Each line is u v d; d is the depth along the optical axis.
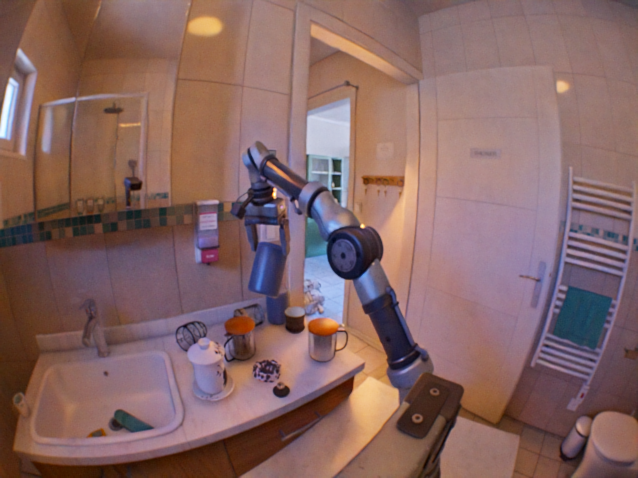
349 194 2.290
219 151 0.808
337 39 1.074
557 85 0.799
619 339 0.546
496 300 1.189
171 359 0.633
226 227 0.871
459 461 0.398
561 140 0.804
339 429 0.553
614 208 0.625
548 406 0.897
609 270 0.626
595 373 0.654
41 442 0.144
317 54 2.295
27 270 0.385
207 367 0.494
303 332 0.871
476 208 1.275
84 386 0.452
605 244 0.652
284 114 0.941
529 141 0.950
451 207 1.414
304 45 0.928
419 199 1.606
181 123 0.703
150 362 0.622
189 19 0.617
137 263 0.677
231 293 0.918
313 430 0.549
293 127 0.973
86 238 0.548
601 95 0.562
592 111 0.647
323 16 0.953
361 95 2.050
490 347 1.208
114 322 0.630
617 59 0.360
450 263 1.447
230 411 0.493
